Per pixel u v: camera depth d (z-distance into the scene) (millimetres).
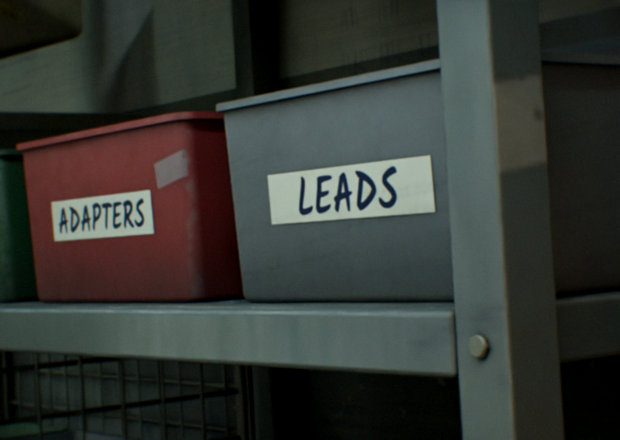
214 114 810
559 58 628
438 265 642
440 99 633
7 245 1001
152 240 837
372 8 1312
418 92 644
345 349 629
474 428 565
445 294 640
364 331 618
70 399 1810
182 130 805
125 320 782
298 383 1422
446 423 1251
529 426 554
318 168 707
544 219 565
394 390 1305
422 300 654
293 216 725
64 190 920
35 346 870
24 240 1008
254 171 750
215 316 710
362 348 619
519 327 553
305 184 715
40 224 950
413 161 649
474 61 558
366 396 1338
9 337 899
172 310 745
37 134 1346
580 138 642
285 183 728
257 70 1411
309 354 650
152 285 841
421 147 645
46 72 1832
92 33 1733
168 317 746
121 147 858
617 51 1084
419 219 650
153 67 1622
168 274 826
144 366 1661
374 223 675
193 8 1552
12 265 1002
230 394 1437
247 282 763
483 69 554
